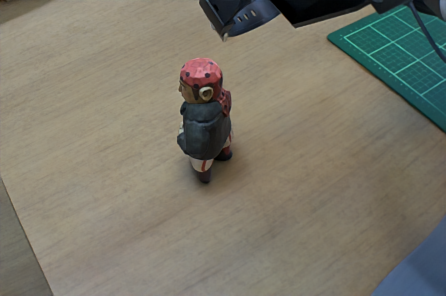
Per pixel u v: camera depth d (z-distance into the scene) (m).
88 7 0.891
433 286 0.391
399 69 0.614
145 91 0.689
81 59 0.775
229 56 0.710
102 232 0.526
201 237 0.497
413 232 0.441
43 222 0.551
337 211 0.484
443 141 0.514
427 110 0.550
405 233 0.443
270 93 0.637
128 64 0.742
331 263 0.441
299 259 0.453
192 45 0.747
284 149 0.562
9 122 0.694
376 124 0.558
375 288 0.409
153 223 0.523
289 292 0.429
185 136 0.503
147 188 0.561
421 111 0.552
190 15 0.809
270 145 0.572
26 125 0.682
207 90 0.475
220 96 0.491
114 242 0.513
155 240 0.506
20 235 1.292
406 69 0.611
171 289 0.459
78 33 0.832
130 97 0.685
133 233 0.518
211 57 0.717
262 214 0.503
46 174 0.606
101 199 0.561
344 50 0.665
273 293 0.433
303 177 0.527
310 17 0.257
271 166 0.548
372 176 0.505
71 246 0.519
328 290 0.421
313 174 0.527
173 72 0.708
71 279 0.488
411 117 0.553
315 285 0.428
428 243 0.425
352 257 0.440
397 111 0.565
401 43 0.651
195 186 0.549
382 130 0.549
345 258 0.441
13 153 0.645
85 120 0.667
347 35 0.688
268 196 0.518
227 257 0.473
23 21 0.899
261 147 0.572
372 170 0.511
